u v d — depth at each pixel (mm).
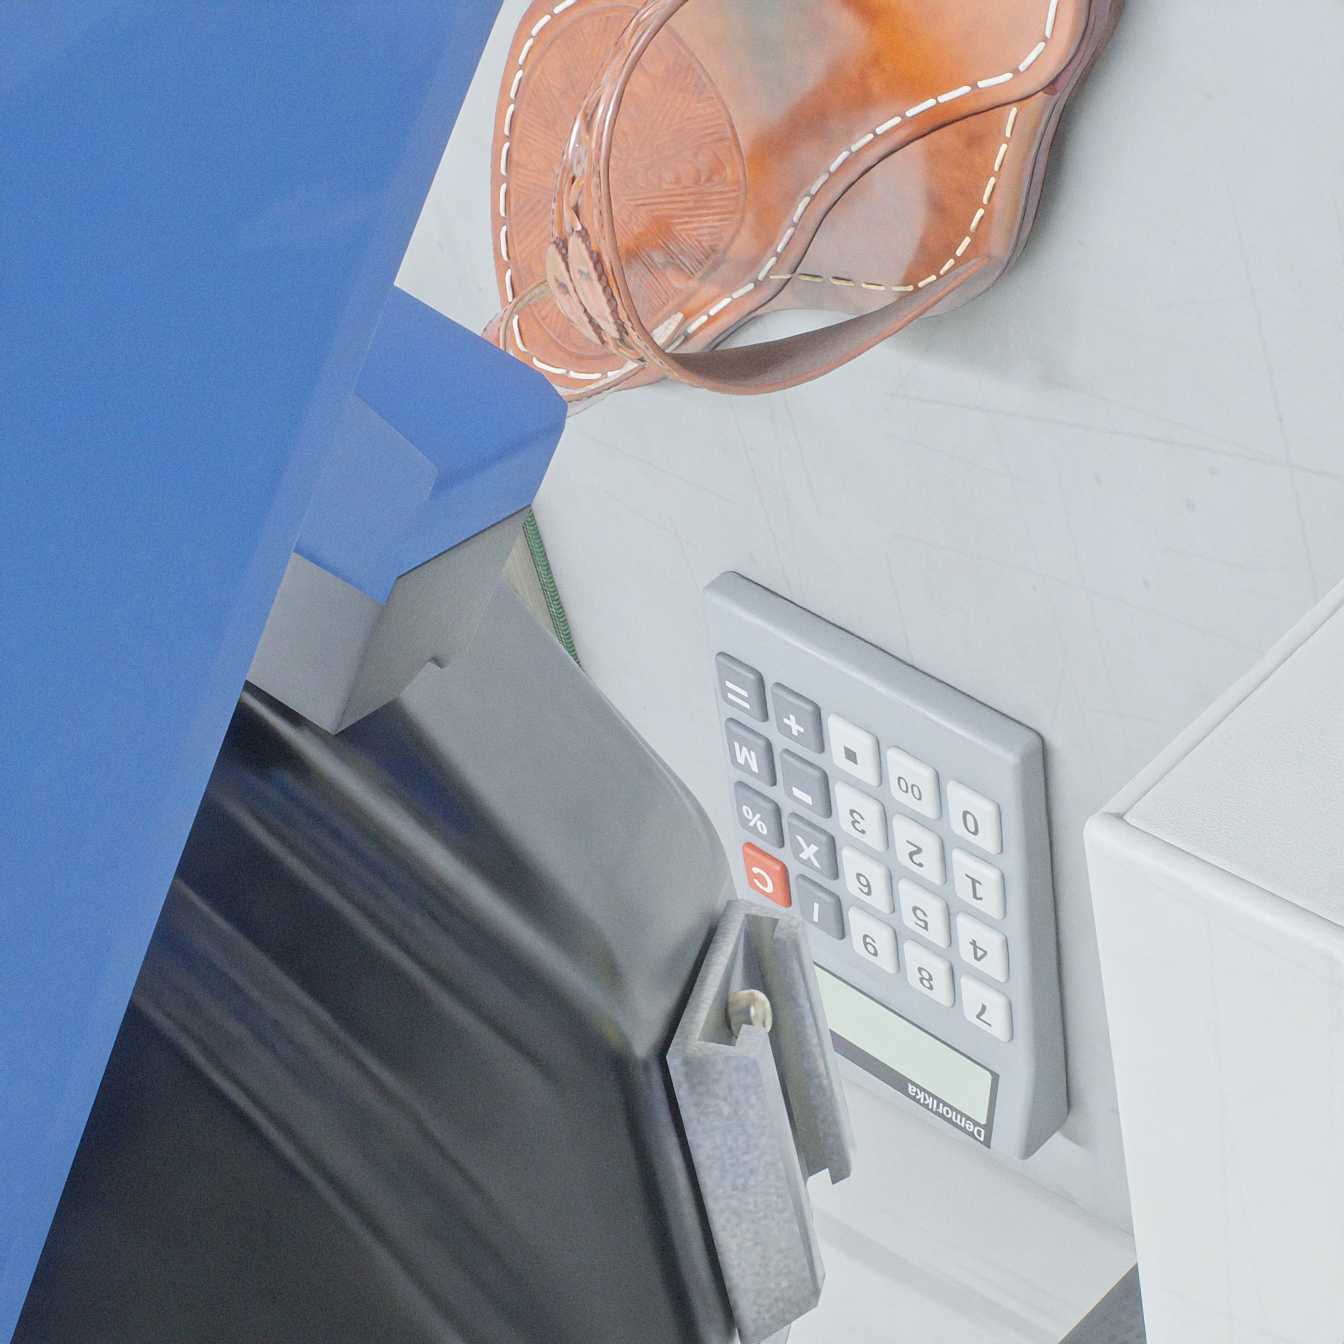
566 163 591
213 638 99
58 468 82
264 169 83
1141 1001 443
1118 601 642
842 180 606
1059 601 658
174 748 101
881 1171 847
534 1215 162
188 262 83
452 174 741
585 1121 161
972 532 667
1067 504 635
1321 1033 413
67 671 90
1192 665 635
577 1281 163
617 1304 164
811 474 702
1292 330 552
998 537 661
